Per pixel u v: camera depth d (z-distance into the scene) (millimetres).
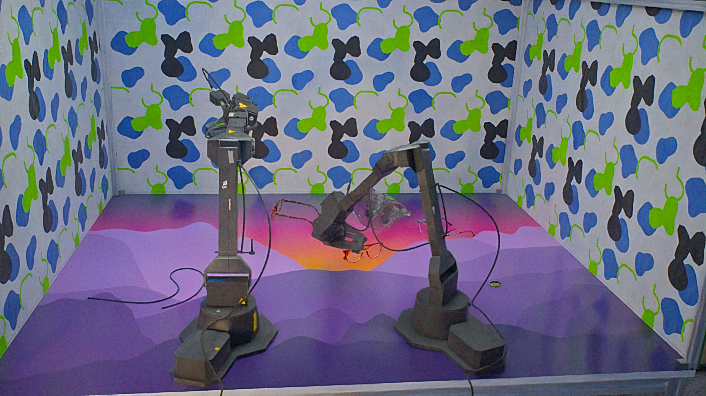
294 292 1706
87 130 2044
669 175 1522
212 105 2332
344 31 2306
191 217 2194
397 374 1371
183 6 2213
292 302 1654
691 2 1408
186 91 2305
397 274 1833
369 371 1377
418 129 2455
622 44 1721
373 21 2307
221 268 1434
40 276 1616
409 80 2391
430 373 1379
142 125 2323
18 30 1480
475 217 2298
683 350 1473
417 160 1443
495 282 1803
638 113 1648
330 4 2271
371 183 1525
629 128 1690
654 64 1578
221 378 1324
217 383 1317
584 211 1934
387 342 1489
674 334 1506
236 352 1410
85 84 2024
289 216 2149
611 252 1782
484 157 2525
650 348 1507
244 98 1733
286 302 1652
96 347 1424
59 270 1763
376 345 1476
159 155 2365
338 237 1685
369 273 1832
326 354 1433
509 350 1476
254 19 2255
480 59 2399
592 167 1884
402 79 2387
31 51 1562
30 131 1553
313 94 2364
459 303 1505
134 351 1415
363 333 1523
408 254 1968
